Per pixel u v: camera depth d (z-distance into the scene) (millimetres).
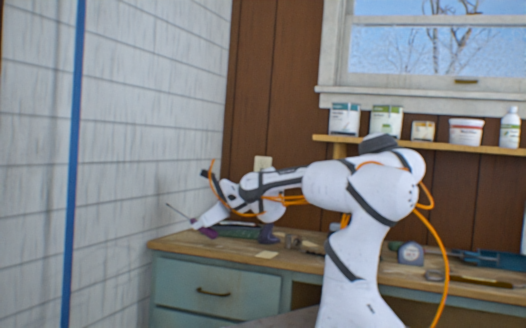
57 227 1292
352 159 1163
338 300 1076
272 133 2110
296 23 2065
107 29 1407
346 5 2063
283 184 1497
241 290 1551
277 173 1522
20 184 1167
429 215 1929
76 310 1388
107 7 1399
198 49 1912
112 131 1468
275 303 1519
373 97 1968
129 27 1500
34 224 1218
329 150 2039
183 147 1869
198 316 1599
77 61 1221
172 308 1648
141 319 1702
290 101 2082
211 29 1998
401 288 1426
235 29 2146
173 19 1727
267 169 1658
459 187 1894
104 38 1399
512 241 1844
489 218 1865
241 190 1526
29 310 1227
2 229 1130
